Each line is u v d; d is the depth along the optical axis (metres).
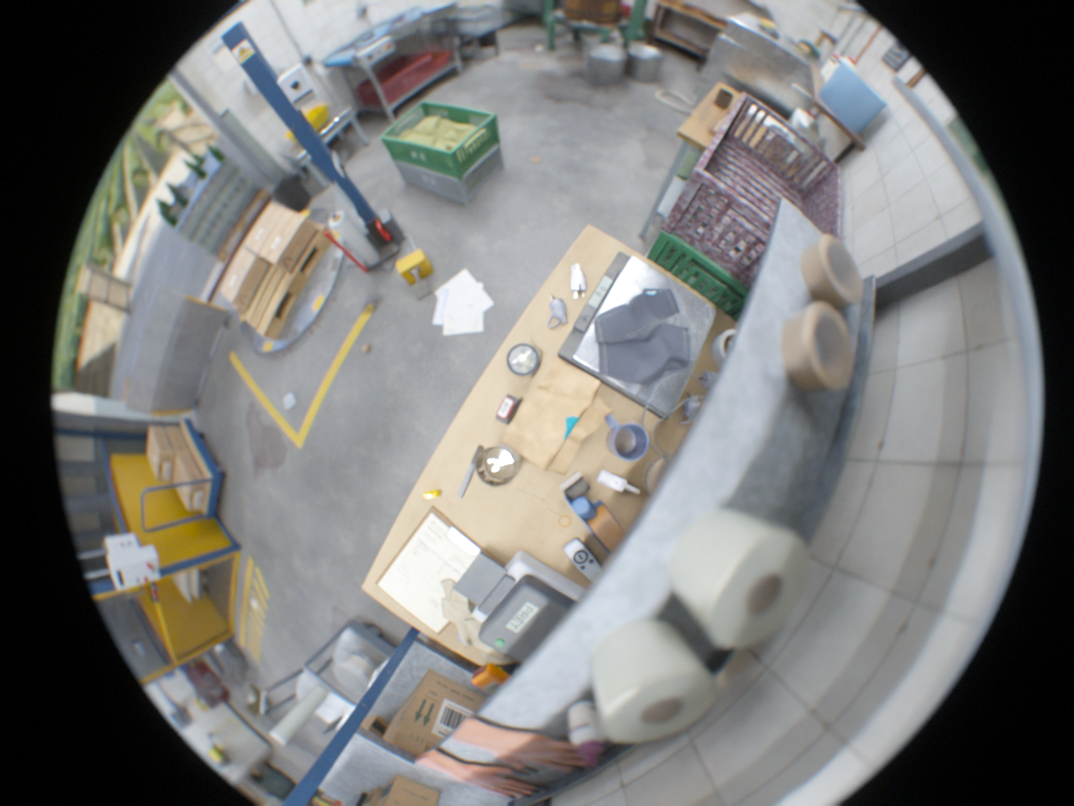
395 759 0.276
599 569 0.710
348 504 1.585
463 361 1.665
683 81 1.964
